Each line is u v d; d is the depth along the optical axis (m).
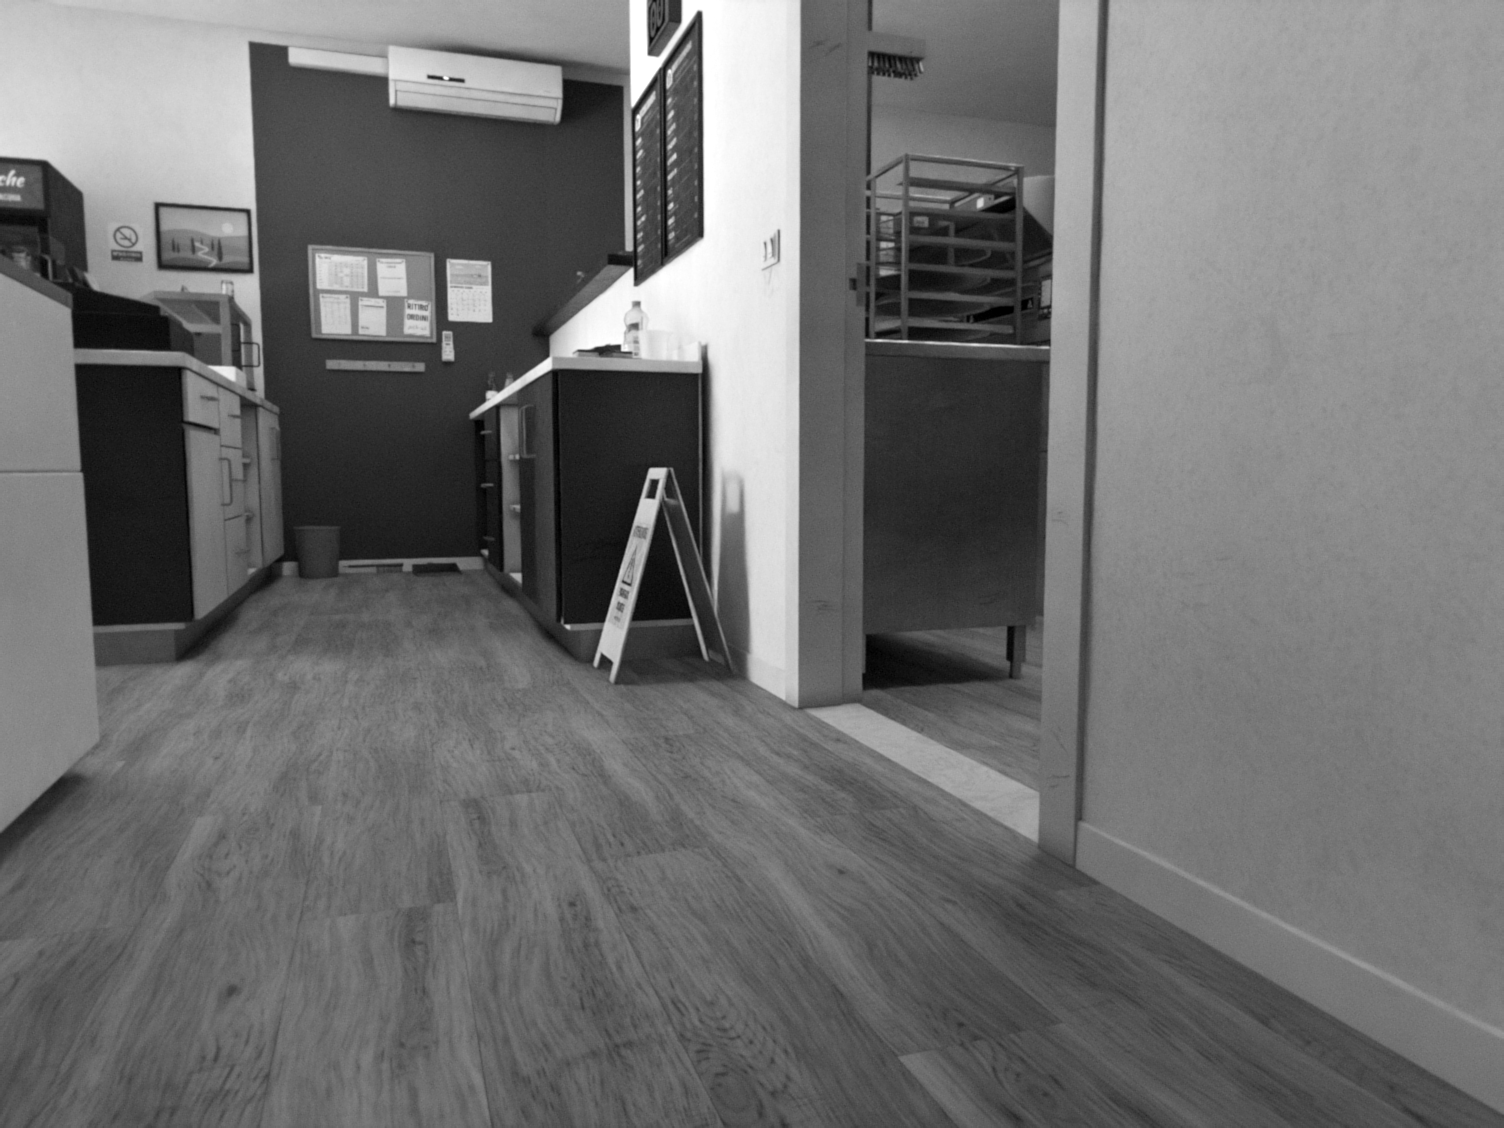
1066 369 1.481
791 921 1.329
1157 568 1.337
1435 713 0.985
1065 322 1.480
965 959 1.225
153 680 2.871
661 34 3.392
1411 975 1.018
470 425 6.061
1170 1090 0.965
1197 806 1.283
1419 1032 1.003
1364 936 1.066
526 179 6.039
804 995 1.141
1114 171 1.390
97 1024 1.083
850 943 1.267
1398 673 1.020
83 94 5.302
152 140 5.418
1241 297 1.191
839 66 2.404
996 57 5.921
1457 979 0.973
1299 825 1.139
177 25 5.408
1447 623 0.971
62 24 5.246
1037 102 6.646
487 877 1.474
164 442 3.091
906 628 2.739
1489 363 0.927
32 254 5.006
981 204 5.778
